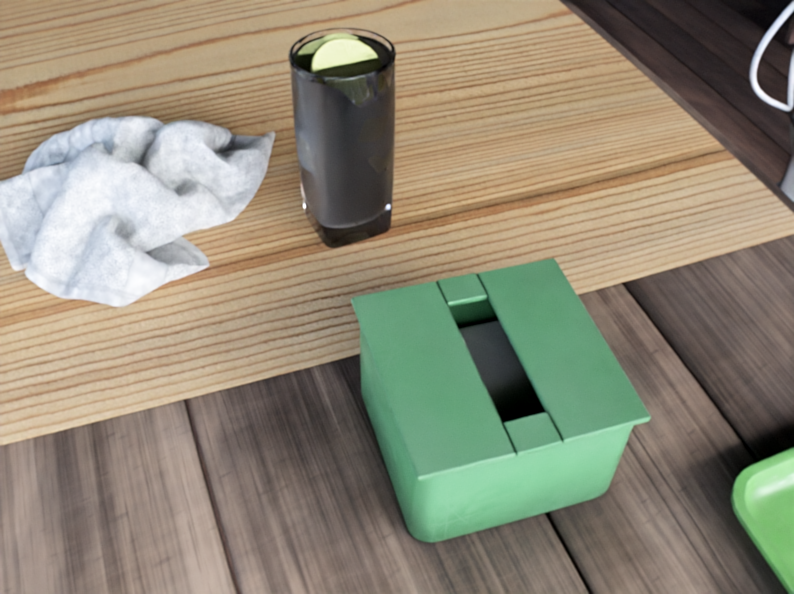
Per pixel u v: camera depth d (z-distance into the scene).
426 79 0.784
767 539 0.417
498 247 0.613
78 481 0.467
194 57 0.818
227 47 0.832
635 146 0.709
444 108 0.748
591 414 0.407
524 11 0.895
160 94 0.767
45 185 0.627
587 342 0.442
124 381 0.521
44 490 0.462
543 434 0.399
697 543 0.439
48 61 0.820
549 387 0.420
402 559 0.435
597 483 0.443
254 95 0.764
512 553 0.437
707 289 0.583
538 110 0.747
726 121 2.083
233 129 0.723
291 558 0.435
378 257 0.605
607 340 0.549
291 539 0.444
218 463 0.479
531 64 0.808
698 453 0.482
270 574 0.428
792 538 0.435
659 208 0.648
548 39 0.848
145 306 0.568
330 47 0.529
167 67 0.804
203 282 0.586
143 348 0.541
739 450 0.483
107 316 0.561
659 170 0.684
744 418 0.500
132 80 0.787
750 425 0.496
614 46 0.843
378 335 0.445
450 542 0.443
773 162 1.955
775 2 2.637
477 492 0.411
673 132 0.726
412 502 0.417
